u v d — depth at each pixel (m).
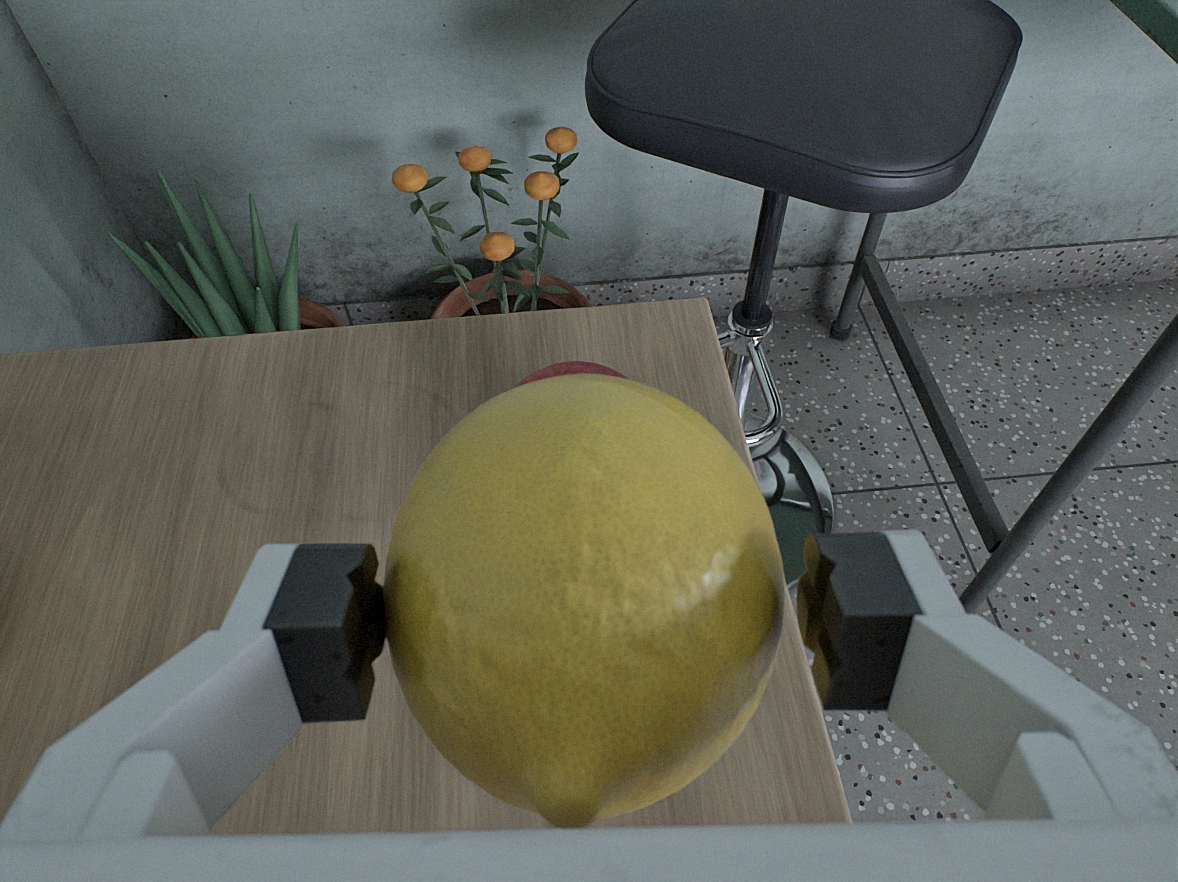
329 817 0.257
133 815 0.076
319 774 0.265
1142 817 0.074
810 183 0.592
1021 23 1.105
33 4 0.965
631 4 0.717
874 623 0.098
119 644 0.294
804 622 0.115
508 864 0.064
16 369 0.378
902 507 1.220
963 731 0.095
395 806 0.259
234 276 1.064
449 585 0.102
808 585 0.115
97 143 1.109
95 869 0.065
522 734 0.097
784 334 1.445
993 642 0.092
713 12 0.661
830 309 1.481
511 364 0.374
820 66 0.609
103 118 1.083
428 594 0.103
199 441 0.350
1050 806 0.075
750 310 0.911
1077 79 1.179
